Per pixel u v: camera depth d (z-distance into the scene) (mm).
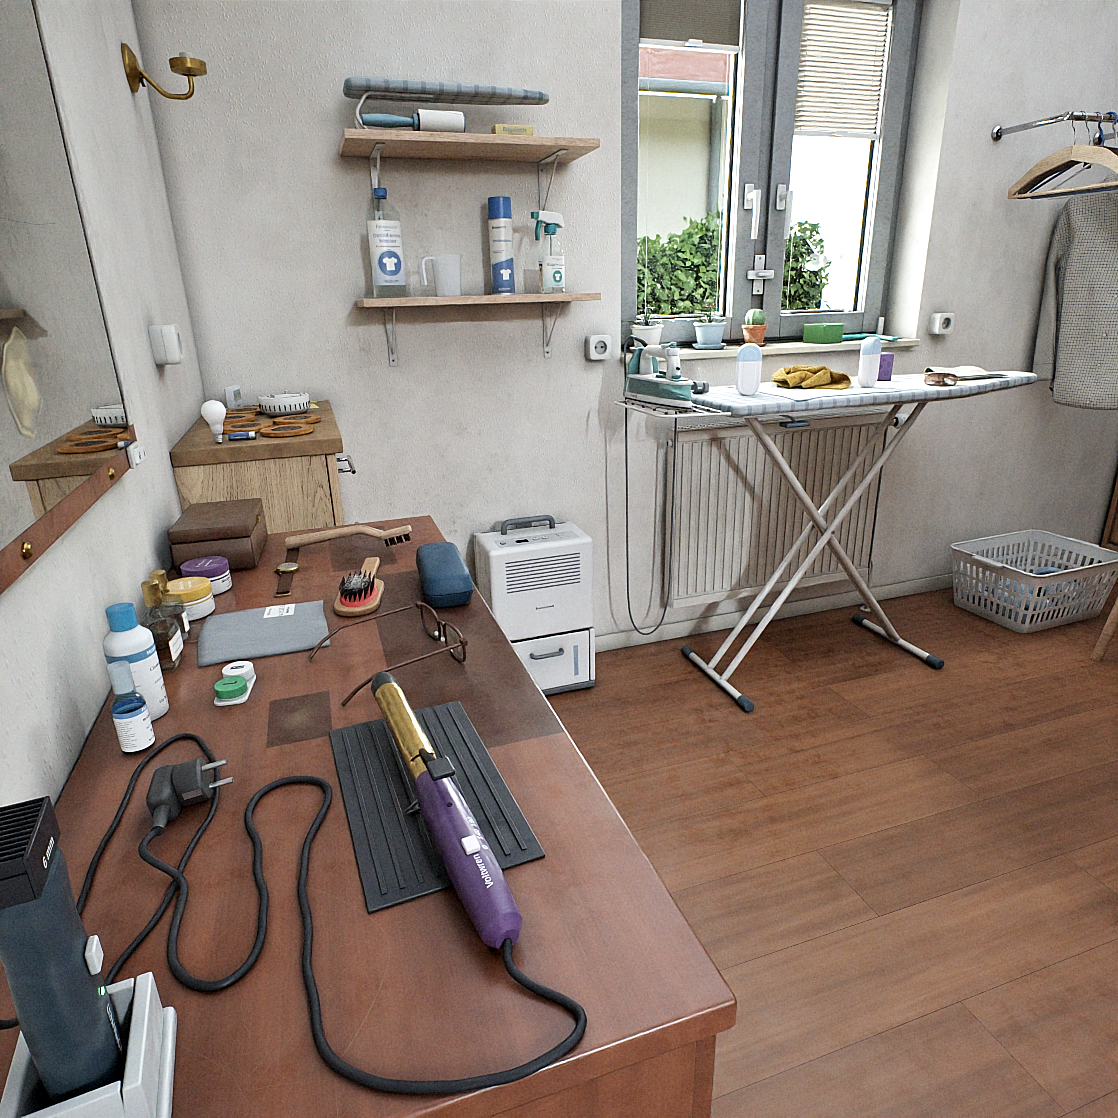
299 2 1658
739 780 1796
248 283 1799
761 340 2325
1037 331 2651
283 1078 389
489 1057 397
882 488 2647
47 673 640
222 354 1830
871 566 2662
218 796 610
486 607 976
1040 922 1372
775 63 2195
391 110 1782
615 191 2015
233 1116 371
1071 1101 1071
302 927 483
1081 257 2439
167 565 1162
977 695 2137
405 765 597
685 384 1788
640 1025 412
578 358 2129
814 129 2317
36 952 321
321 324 1881
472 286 1971
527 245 1984
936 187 2333
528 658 2125
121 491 956
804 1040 1169
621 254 2207
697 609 2550
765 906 1426
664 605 2500
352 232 1838
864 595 2340
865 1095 1087
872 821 1645
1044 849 1549
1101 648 2292
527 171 1925
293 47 1680
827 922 1386
